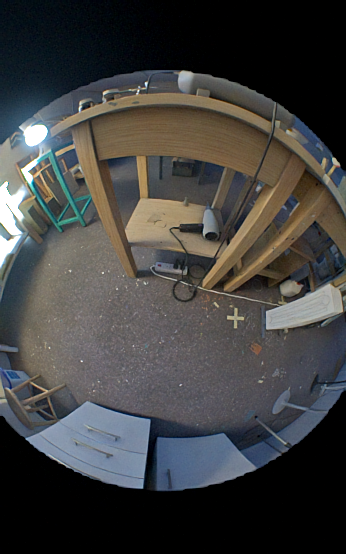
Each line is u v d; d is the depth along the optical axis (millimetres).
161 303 801
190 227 608
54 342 646
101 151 178
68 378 553
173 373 632
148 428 359
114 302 793
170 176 1528
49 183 1162
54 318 716
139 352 679
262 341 695
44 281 826
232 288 773
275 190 186
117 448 163
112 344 688
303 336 668
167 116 102
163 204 743
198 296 825
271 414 385
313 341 623
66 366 589
